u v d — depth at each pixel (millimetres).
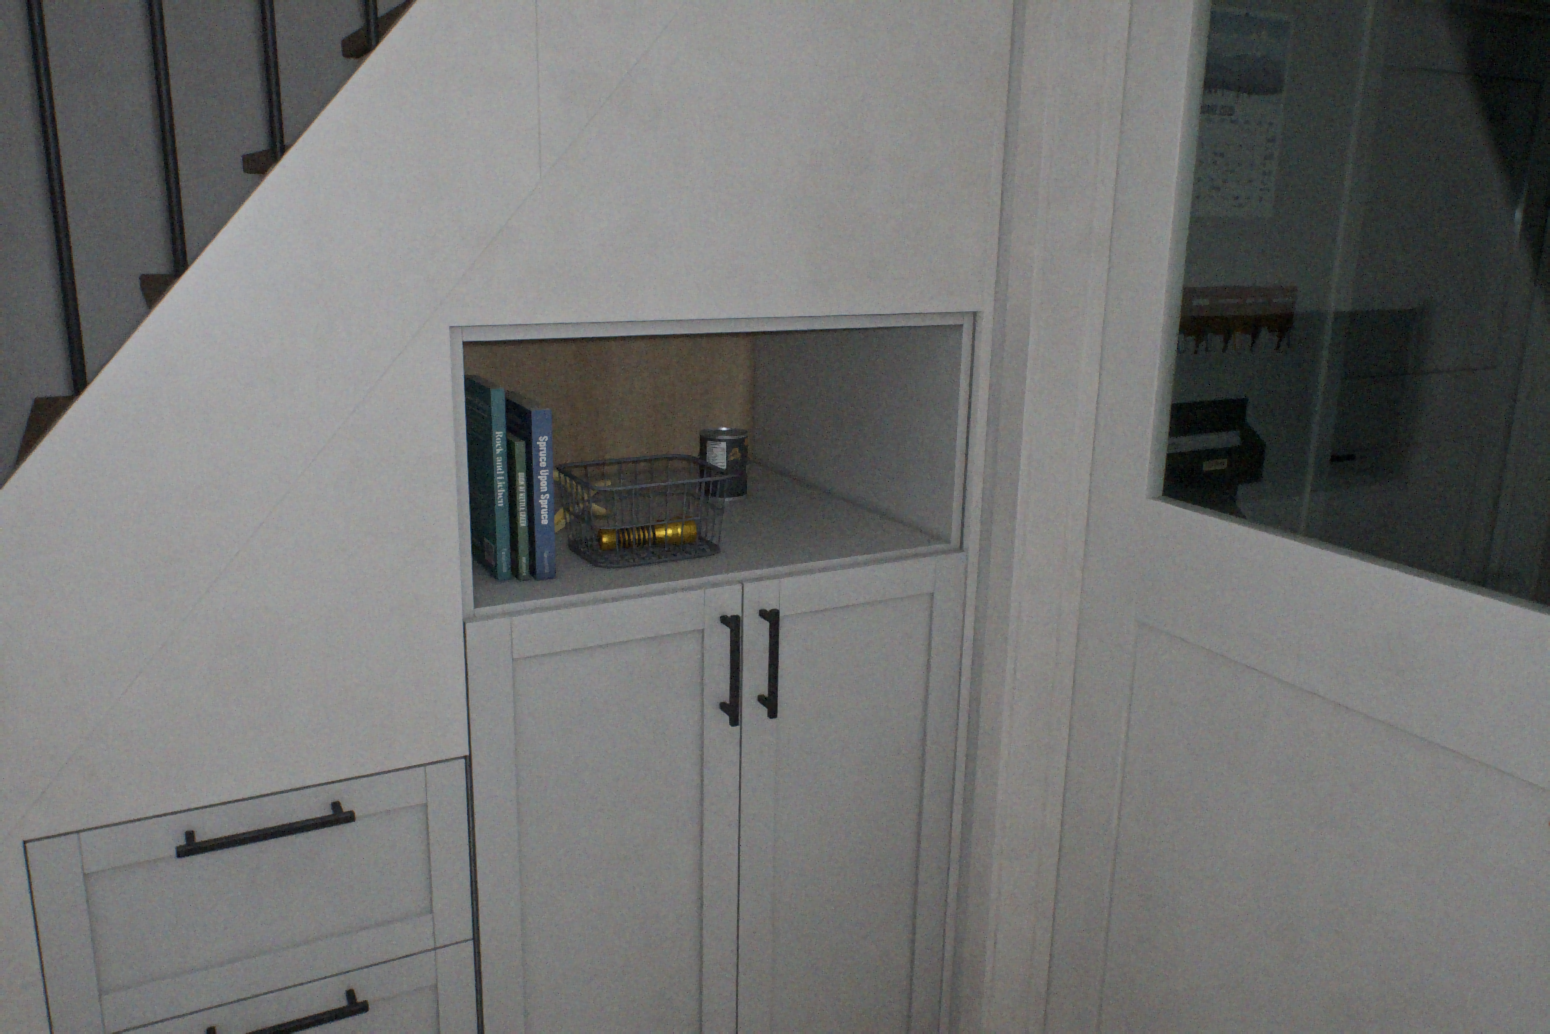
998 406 1802
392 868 1539
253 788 1427
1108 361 1740
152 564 1317
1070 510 1792
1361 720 1446
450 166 1372
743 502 2096
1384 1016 1459
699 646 1681
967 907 1974
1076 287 1713
